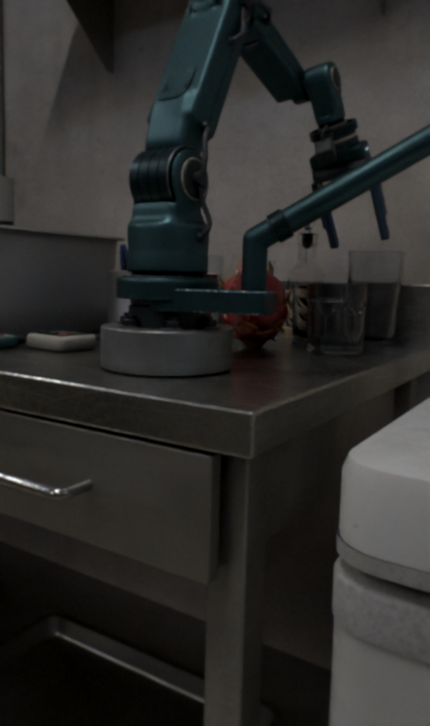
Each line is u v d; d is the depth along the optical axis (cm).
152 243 62.1
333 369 69.1
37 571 145.1
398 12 99.6
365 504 31.3
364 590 31.9
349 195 57.1
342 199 57.3
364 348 91.5
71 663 111.0
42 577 142.2
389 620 31.0
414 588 31.8
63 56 140.9
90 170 139.3
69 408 57.1
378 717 32.0
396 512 30.2
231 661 53.0
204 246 64.6
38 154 148.1
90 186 139.7
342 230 107.8
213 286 64.4
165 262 62.0
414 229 101.1
